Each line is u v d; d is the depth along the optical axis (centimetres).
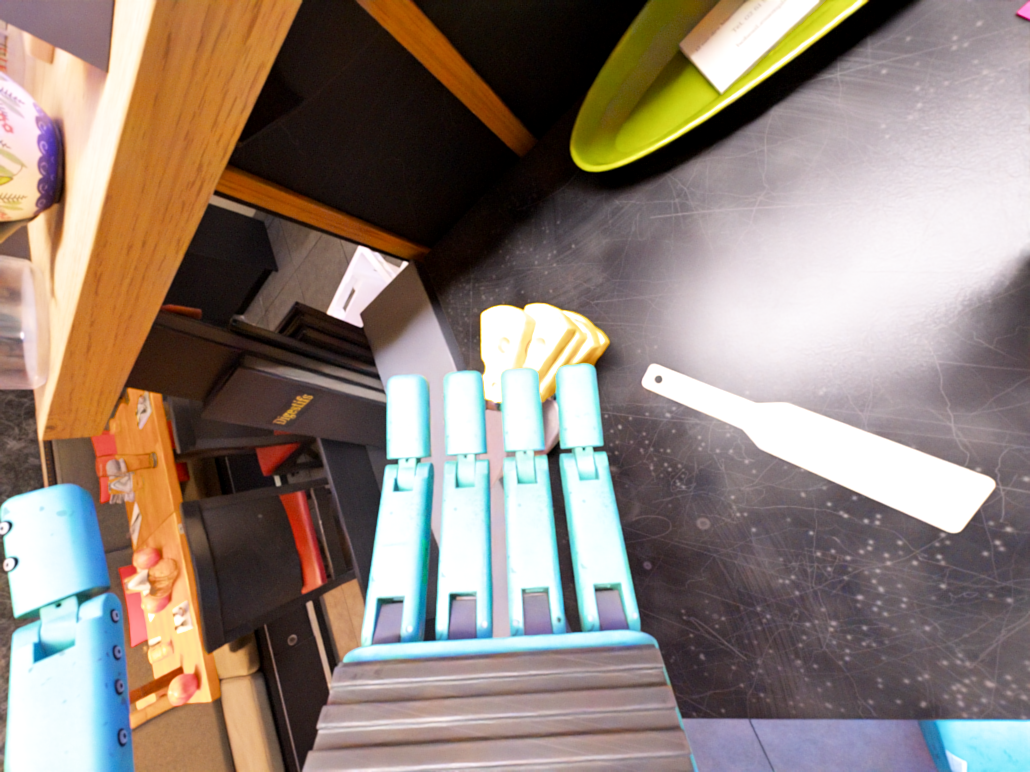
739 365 27.4
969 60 20.8
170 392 43.9
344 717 7.5
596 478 12.4
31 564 8.8
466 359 41.8
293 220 37.2
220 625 109.1
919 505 22.3
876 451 23.3
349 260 201.4
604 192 32.5
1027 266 20.0
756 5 24.9
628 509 32.4
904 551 23.0
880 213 23.0
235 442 127.6
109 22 16.5
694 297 28.9
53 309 28.7
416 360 46.3
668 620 30.9
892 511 23.2
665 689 7.6
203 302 241.7
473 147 37.4
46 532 9.1
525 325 24.6
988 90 20.5
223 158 19.6
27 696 7.7
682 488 29.9
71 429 36.3
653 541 31.3
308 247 223.3
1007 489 20.7
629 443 32.1
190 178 19.9
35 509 9.2
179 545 144.7
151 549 155.7
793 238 25.4
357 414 52.1
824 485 25.0
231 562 115.7
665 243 29.9
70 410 33.6
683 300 29.3
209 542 113.6
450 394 12.8
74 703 7.8
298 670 204.5
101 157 18.8
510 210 37.9
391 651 8.8
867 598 24.0
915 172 22.1
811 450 25.1
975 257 21.0
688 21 27.3
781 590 26.5
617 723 7.3
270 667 195.1
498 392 25.8
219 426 124.5
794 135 25.2
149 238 22.0
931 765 86.2
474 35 28.5
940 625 22.3
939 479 21.9
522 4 27.9
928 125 21.8
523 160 36.8
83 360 28.7
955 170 21.3
